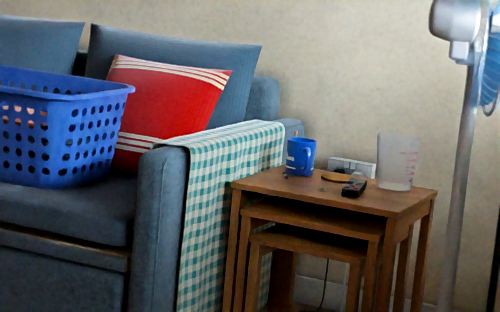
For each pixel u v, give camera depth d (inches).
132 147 123.82
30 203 112.09
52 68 140.30
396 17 131.51
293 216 113.13
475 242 130.81
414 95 131.73
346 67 134.89
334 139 136.68
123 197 115.18
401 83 132.23
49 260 112.12
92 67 137.83
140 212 106.59
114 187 119.27
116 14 147.58
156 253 106.82
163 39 135.42
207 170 112.27
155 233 106.47
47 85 127.93
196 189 110.79
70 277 111.08
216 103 130.28
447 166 131.10
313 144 120.79
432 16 96.39
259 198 125.91
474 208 130.36
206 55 131.64
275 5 137.82
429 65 130.54
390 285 109.81
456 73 129.31
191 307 113.29
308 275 140.41
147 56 133.78
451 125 130.30
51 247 111.58
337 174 122.56
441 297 101.37
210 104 125.98
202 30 142.50
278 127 127.71
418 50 130.87
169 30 144.52
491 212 129.57
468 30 95.83
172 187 106.84
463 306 132.38
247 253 115.16
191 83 126.44
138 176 106.47
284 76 138.47
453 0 96.11
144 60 132.61
